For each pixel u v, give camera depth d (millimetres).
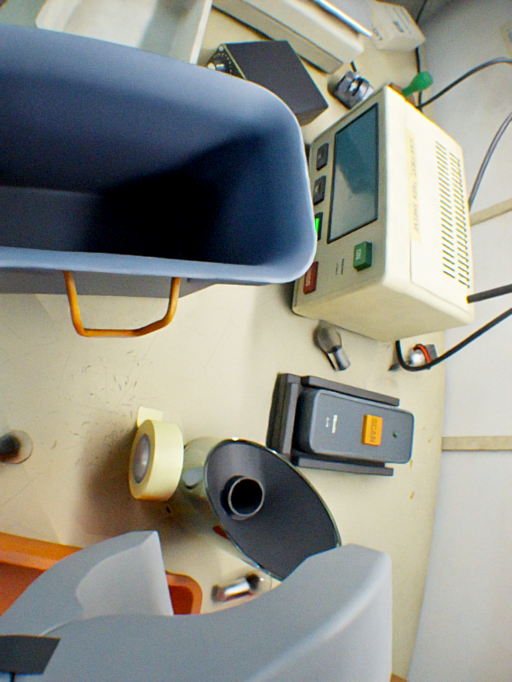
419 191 341
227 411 350
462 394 493
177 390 332
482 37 586
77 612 96
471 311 352
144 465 291
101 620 93
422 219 334
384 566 125
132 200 335
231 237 289
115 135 252
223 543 232
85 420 291
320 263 377
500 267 489
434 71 679
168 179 313
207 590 309
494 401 451
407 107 364
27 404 272
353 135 386
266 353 380
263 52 400
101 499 285
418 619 421
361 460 396
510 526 385
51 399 281
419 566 434
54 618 93
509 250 483
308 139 463
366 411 376
